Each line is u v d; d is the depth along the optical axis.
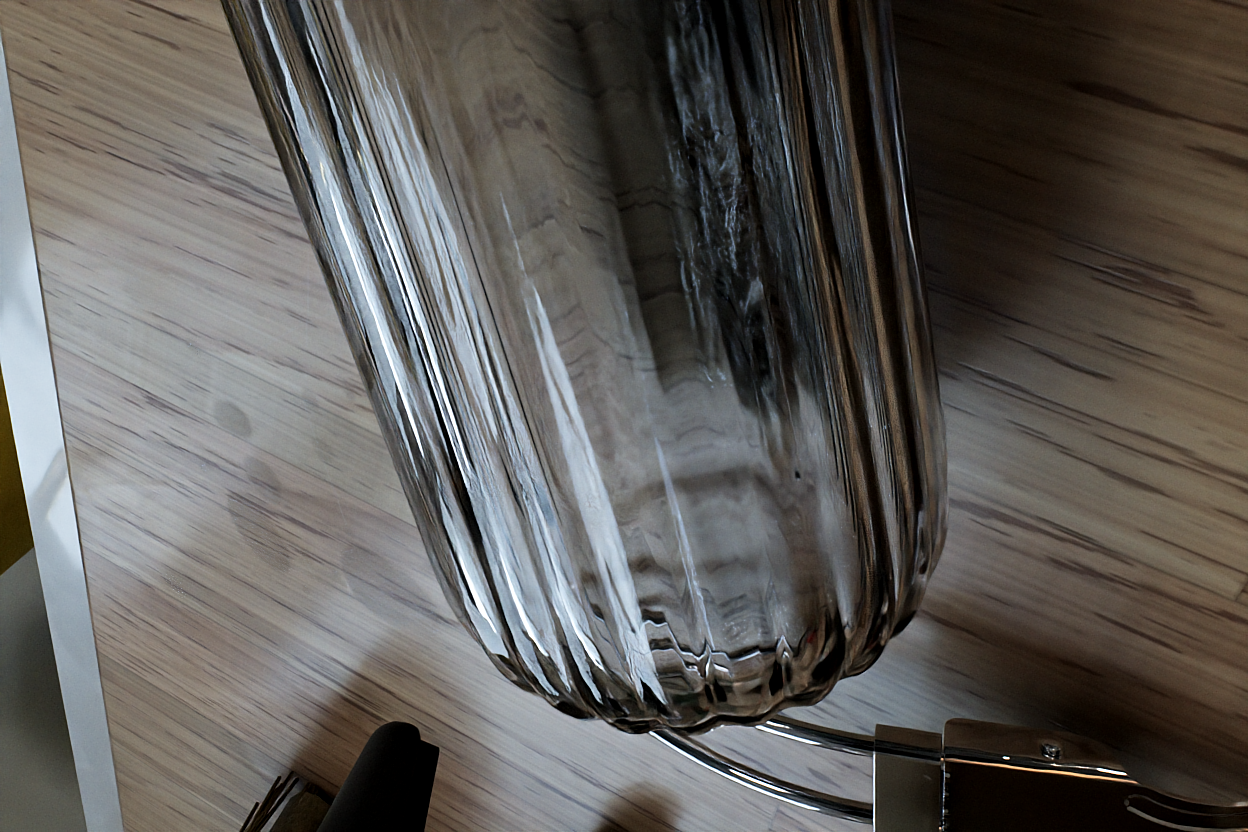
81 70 0.225
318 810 0.303
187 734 0.335
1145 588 0.166
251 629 0.291
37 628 0.611
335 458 0.243
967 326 0.161
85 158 0.237
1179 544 0.161
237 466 0.261
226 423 0.255
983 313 0.159
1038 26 0.139
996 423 0.166
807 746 0.214
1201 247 0.141
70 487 0.303
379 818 0.053
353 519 0.249
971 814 0.180
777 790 0.194
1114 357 0.153
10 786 0.546
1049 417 0.161
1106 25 0.135
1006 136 0.147
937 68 0.147
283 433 0.247
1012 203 0.150
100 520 0.302
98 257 0.250
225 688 0.311
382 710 0.279
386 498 0.240
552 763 0.255
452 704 0.263
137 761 0.360
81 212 0.246
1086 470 0.162
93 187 0.240
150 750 0.352
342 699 0.285
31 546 0.524
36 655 0.599
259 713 0.309
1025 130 0.145
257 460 0.256
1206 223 0.140
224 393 0.251
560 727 0.248
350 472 0.242
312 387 0.235
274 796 0.309
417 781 0.057
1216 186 0.138
